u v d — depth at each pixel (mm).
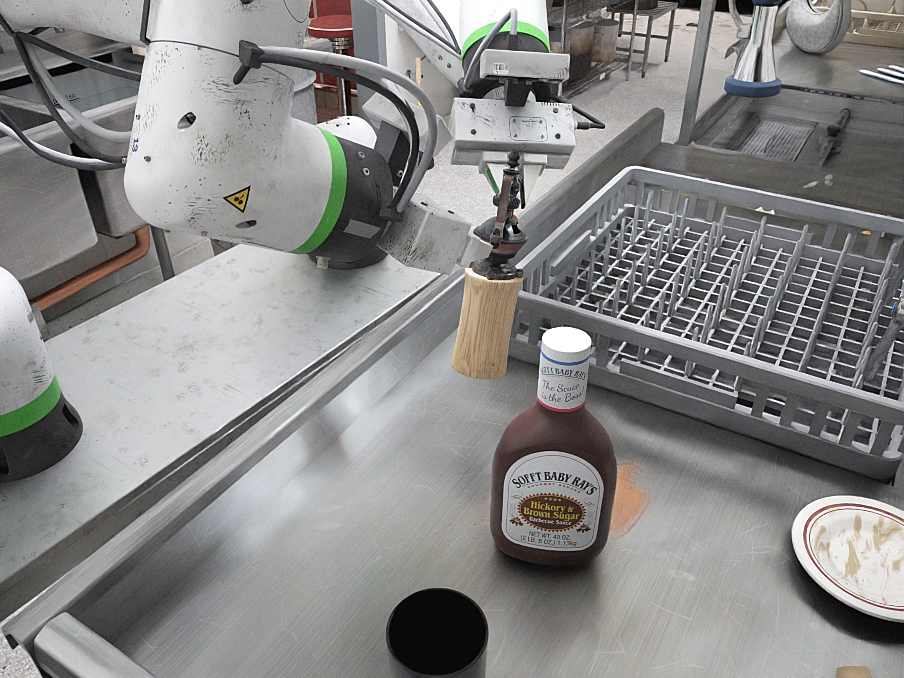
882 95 1998
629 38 6341
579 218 1139
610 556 726
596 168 1381
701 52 1579
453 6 999
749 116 2050
